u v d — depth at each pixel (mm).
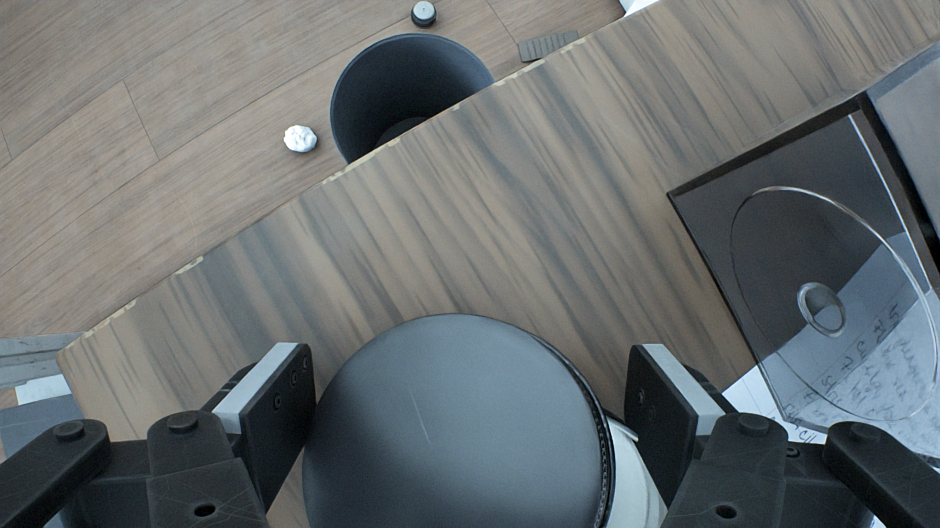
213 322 129
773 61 148
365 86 703
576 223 138
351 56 900
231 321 129
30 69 848
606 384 136
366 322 132
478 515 97
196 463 67
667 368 103
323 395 116
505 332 111
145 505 71
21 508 52
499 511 97
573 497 94
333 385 117
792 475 71
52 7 860
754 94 146
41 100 846
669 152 142
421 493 102
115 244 840
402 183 135
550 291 136
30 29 853
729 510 52
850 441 70
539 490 96
